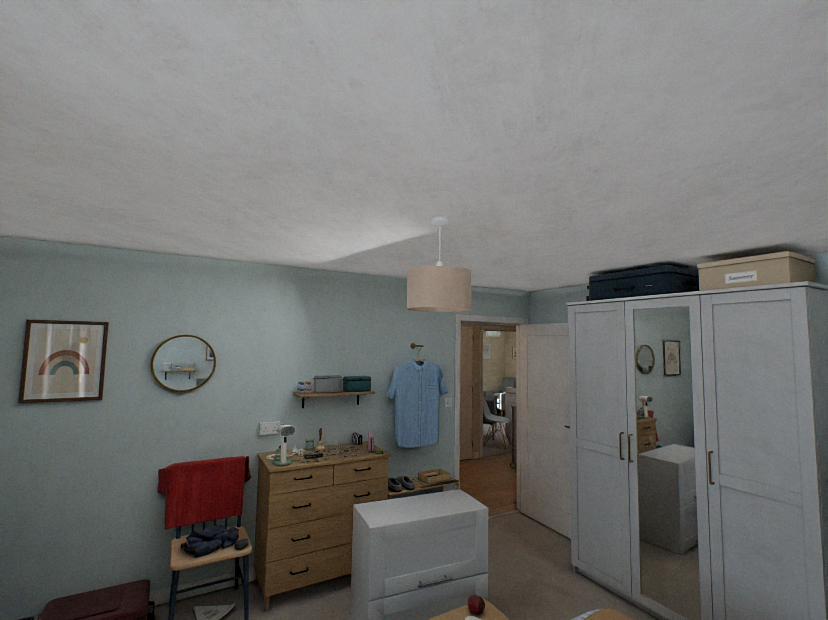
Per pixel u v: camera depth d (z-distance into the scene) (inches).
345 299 139.84
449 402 156.95
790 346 85.39
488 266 124.63
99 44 32.93
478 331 259.04
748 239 88.24
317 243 99.14
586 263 117.31
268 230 88.14
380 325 145.69
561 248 99.64
